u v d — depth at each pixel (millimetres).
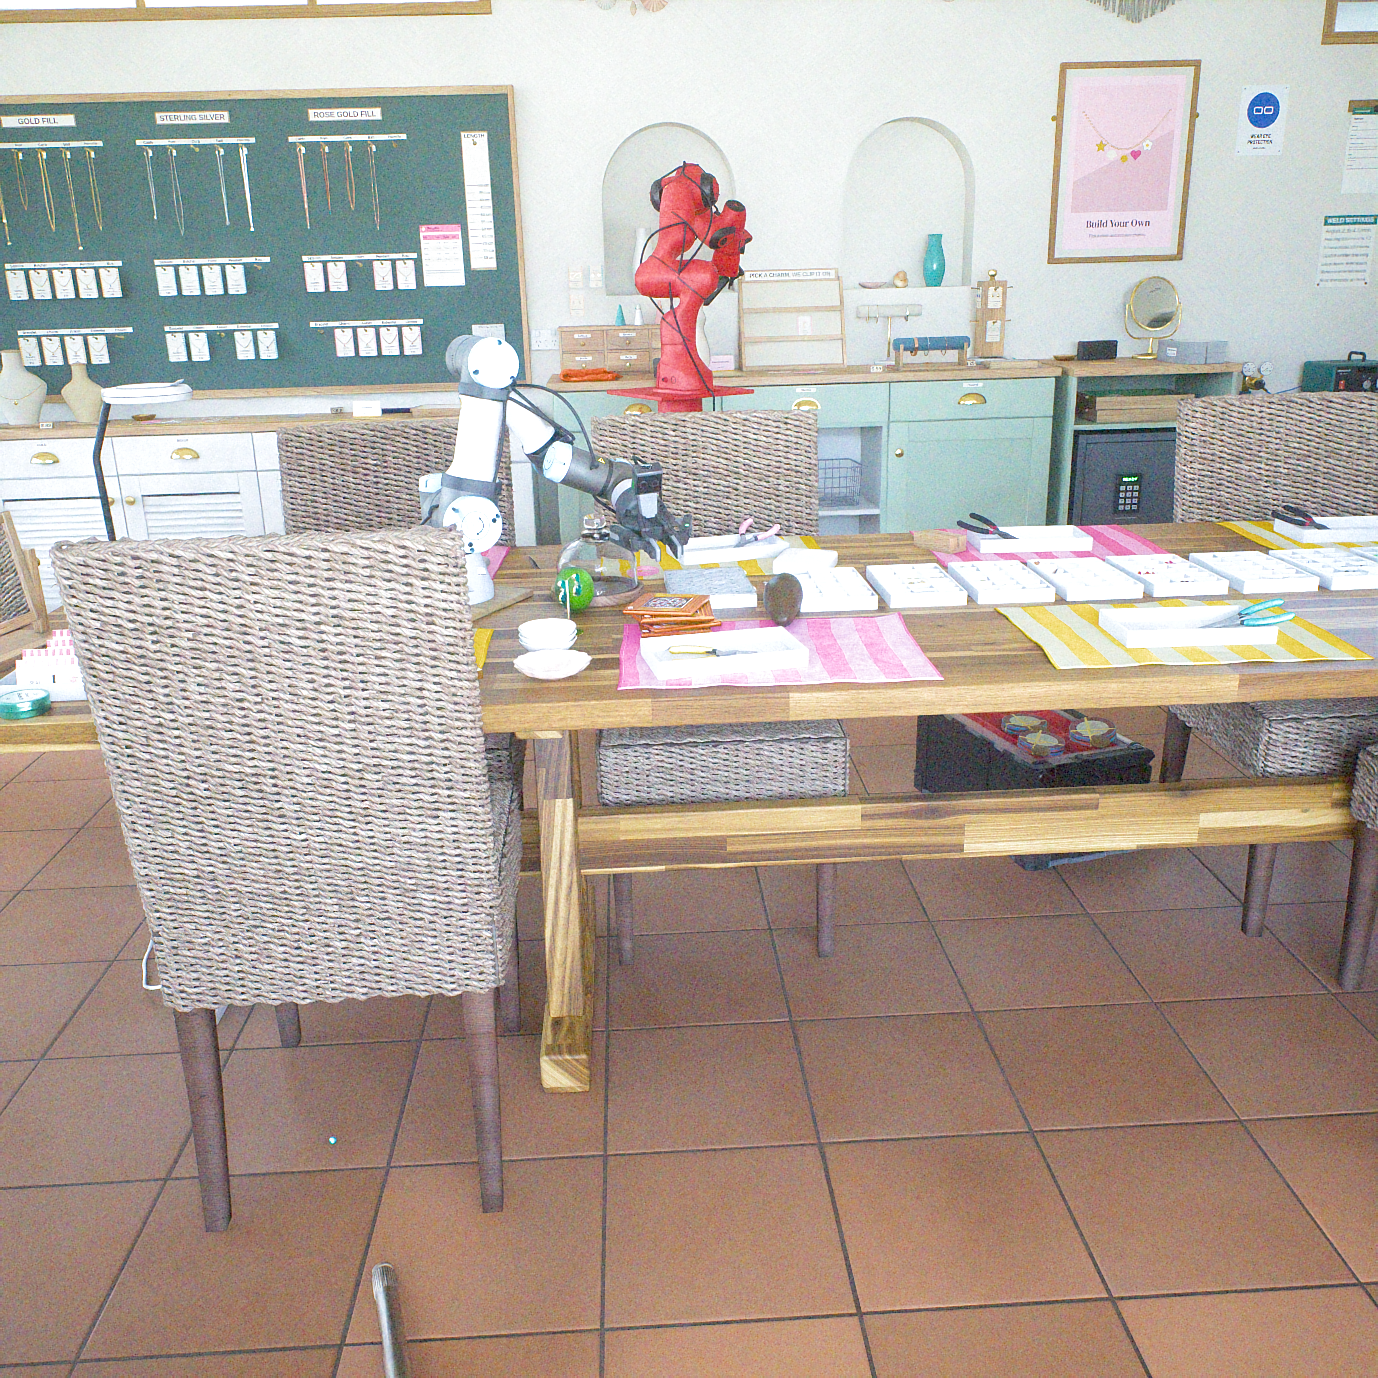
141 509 4548
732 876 2750
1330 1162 1832
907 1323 1573
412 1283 1657
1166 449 4534
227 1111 2012
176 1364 1542
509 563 2393
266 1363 1540
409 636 1465
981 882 2693
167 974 1668
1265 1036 2133
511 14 4378
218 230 4531
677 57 4448
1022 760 2726
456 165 4502
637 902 2647
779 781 2278
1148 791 2222
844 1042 2148
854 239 4807
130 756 1523
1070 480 4605
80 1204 1816
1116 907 2573
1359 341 4890
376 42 4384
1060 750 2750
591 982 2225
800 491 2573
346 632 1447
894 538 2522
